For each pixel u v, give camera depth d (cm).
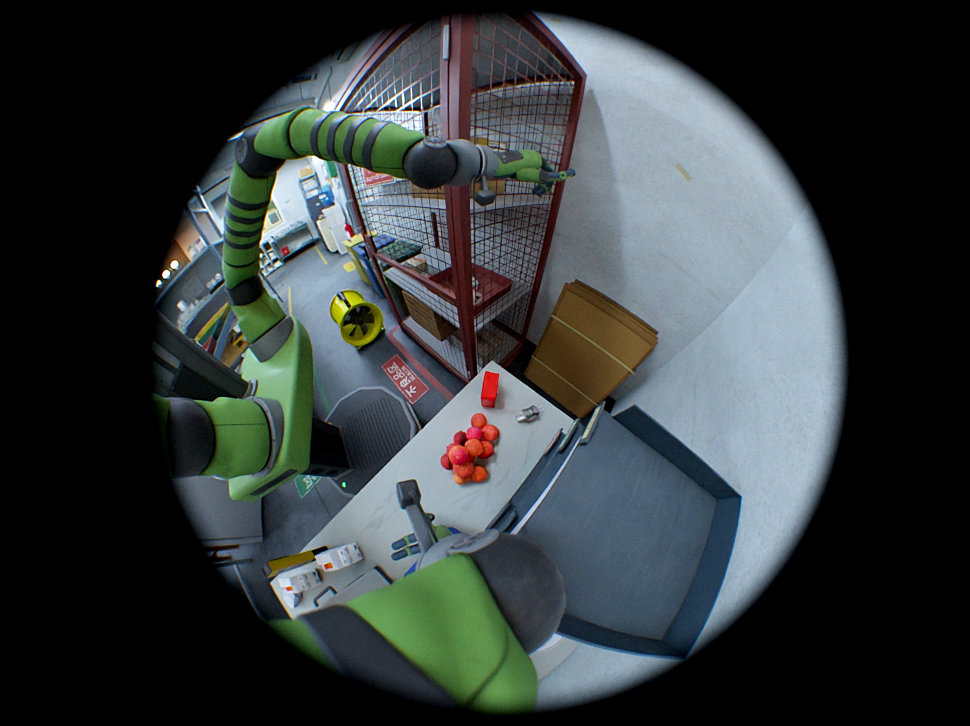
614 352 77.6
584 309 77.9
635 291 62.5
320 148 8.5
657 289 55.0
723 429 23.4
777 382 12.2
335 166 123.0
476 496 29.8
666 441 17.7
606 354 80.9
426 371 126.8
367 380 118.4
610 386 87.1
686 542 11.5
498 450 35.2
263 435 15.8
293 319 37.4
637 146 25.7
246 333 22.3
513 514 21.2
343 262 230.0
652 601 7.4
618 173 36.5
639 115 17.1
